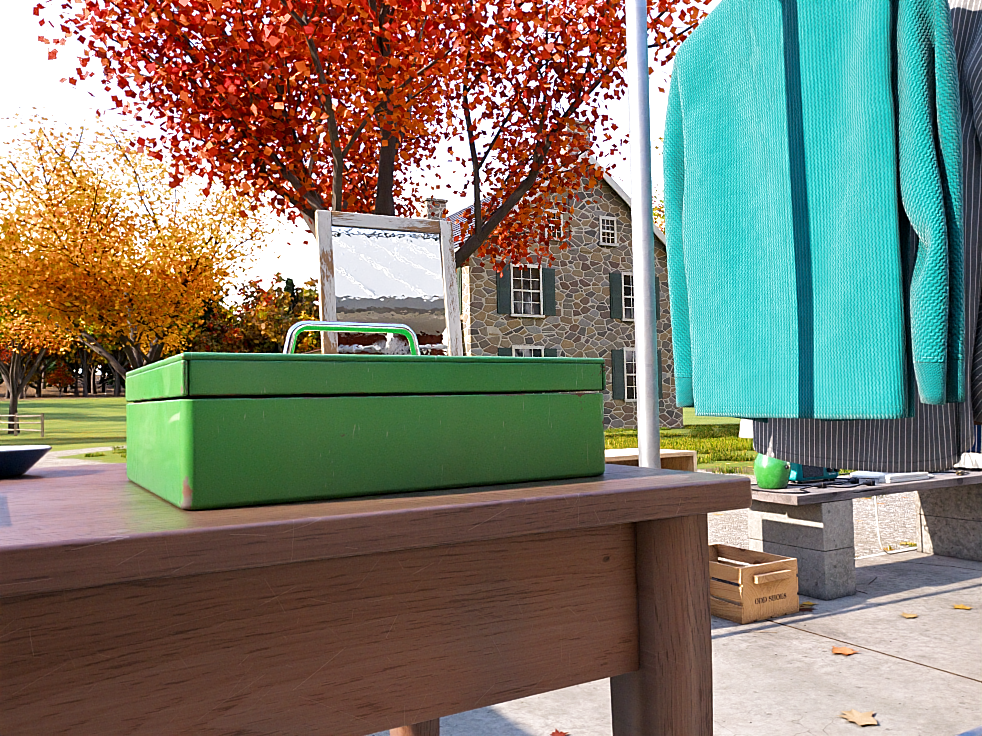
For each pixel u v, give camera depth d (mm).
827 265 1070
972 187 1078
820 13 1077
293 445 465
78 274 29834
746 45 1190
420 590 471
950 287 947
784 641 2637
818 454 1276
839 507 3211
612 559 542
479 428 531
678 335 1319
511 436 544
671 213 1327
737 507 548
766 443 1357
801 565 3248
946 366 940
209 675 411
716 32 1249
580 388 578
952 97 939
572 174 15953
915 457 1145
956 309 942
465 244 14862
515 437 546
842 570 3202
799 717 2011
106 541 355
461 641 483
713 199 1243
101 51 12234
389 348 2386
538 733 1948
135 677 394
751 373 1179
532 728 1979
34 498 520
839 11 1056
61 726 377
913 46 961
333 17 13109
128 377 632
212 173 13251
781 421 1334
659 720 536
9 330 35004
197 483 436
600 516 489
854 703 2094
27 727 370
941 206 931
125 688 391
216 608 414
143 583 397
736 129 1221
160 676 399
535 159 14022
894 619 2866
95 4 12441
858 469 1226
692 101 1291
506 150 13381
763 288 1169
